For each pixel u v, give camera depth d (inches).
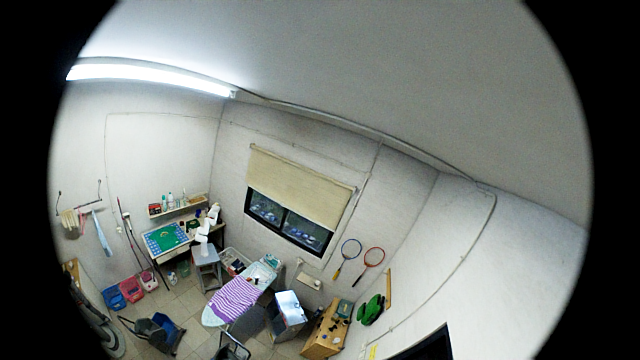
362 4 3.10
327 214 65.39
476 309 10.76
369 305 42.86
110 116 18.17
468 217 24.68
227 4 3.32
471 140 10.07
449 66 4.24
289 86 19.98
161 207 57.08
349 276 69.16
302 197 67.90
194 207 84.73
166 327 29.71
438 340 14.40
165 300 44.55
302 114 57.99
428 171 50.72
